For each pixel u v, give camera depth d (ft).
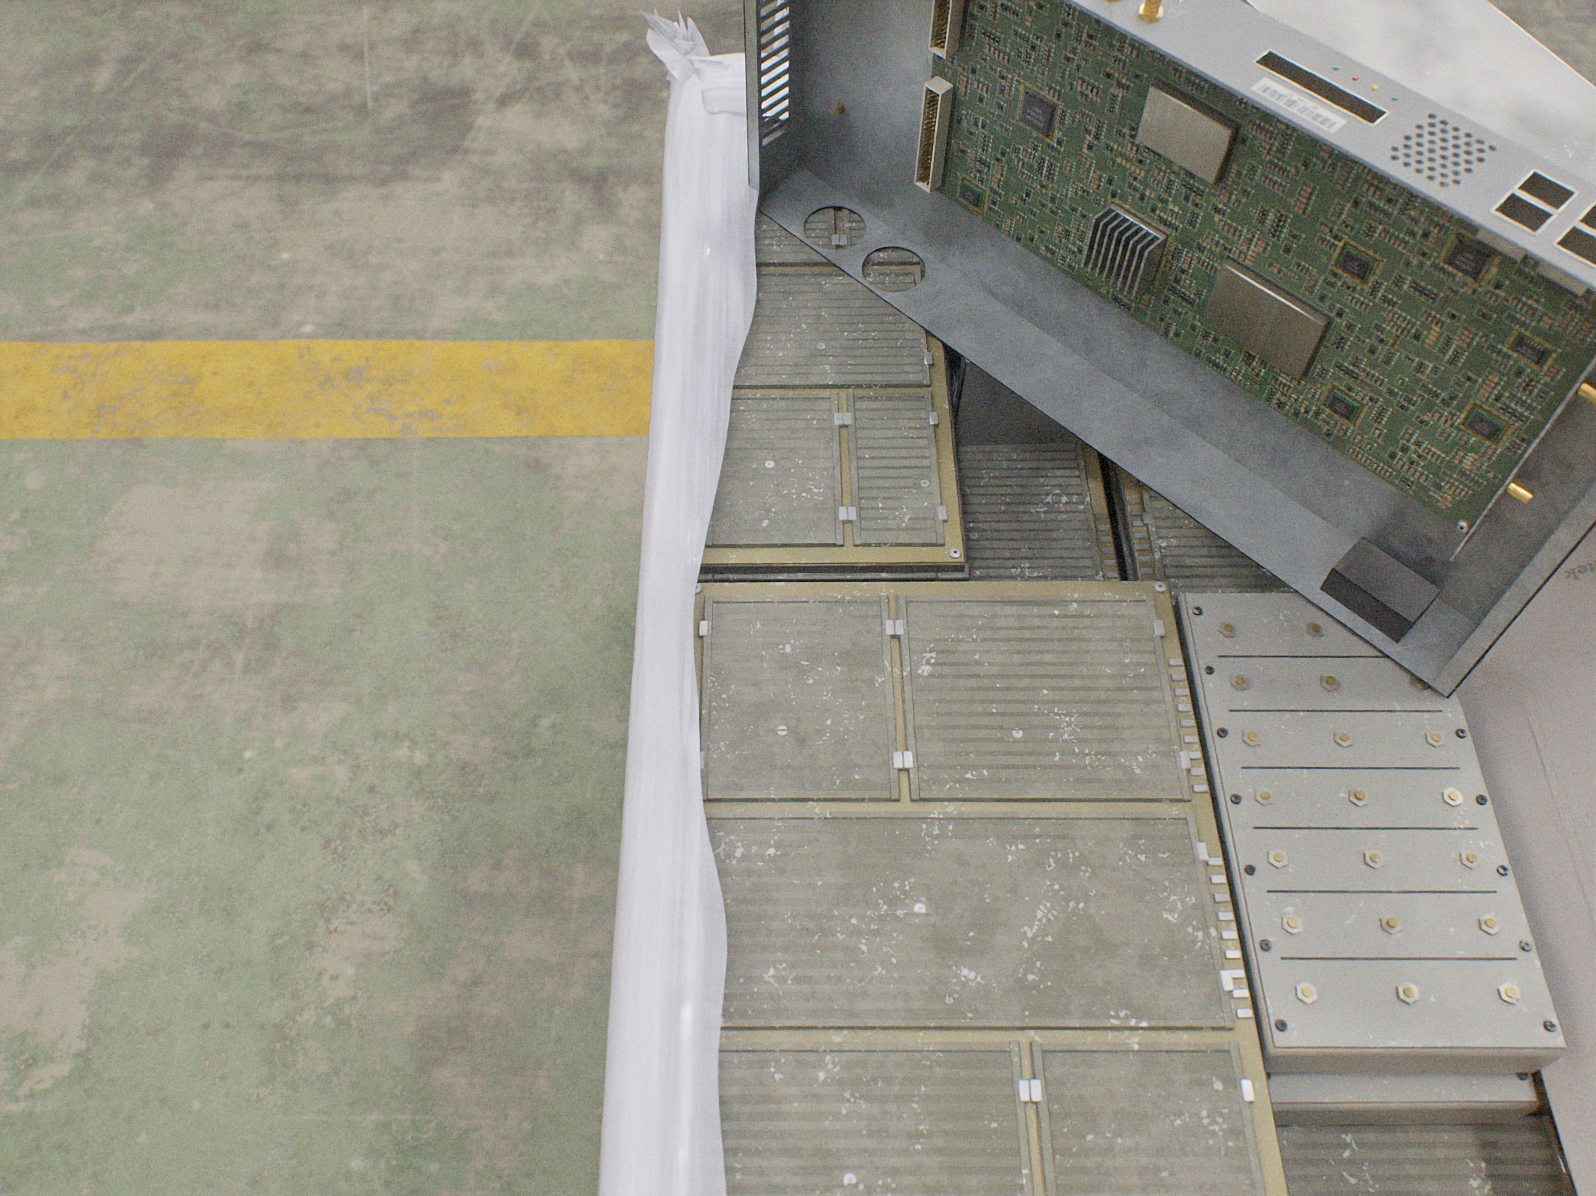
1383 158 1.553
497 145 5.034
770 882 1.830
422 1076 3.189
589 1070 3.191
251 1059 3.215
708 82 2.700
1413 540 2.034
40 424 4.307
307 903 3.426
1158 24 1.696
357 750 3.660
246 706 3.739
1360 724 1.966
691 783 1.855
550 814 3.549
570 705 3.726
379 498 4.132
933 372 2.350
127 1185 3.065
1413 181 1.530
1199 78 1.798
